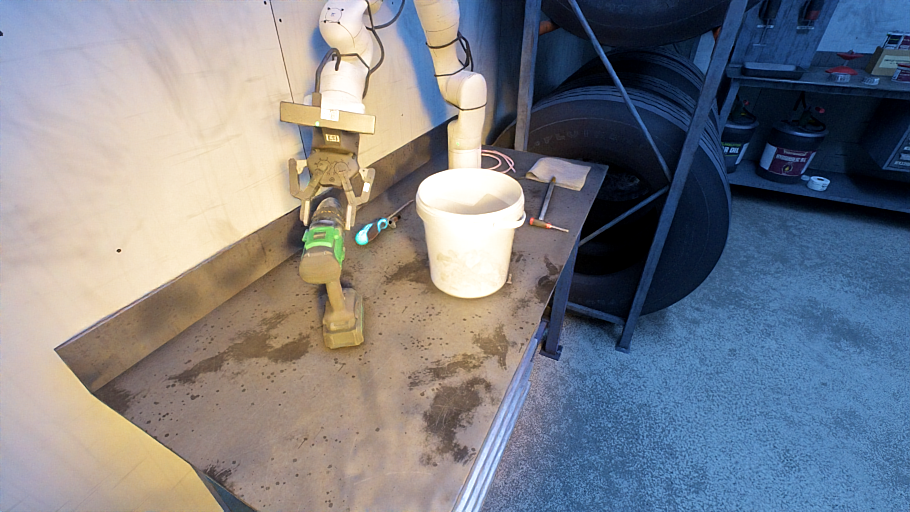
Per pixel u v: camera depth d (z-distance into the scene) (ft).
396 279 2.789
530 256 3.010
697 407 5.213
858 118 9.327
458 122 3.342
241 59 2.409
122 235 2.071
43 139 1.712
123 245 2.087
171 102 2.124
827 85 7.684
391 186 4.022
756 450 4.739
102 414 2.199
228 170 2.511
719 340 6.166
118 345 2.088
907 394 5.361
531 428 4.981
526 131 5.030
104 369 2.056
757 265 7.749
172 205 2.259
